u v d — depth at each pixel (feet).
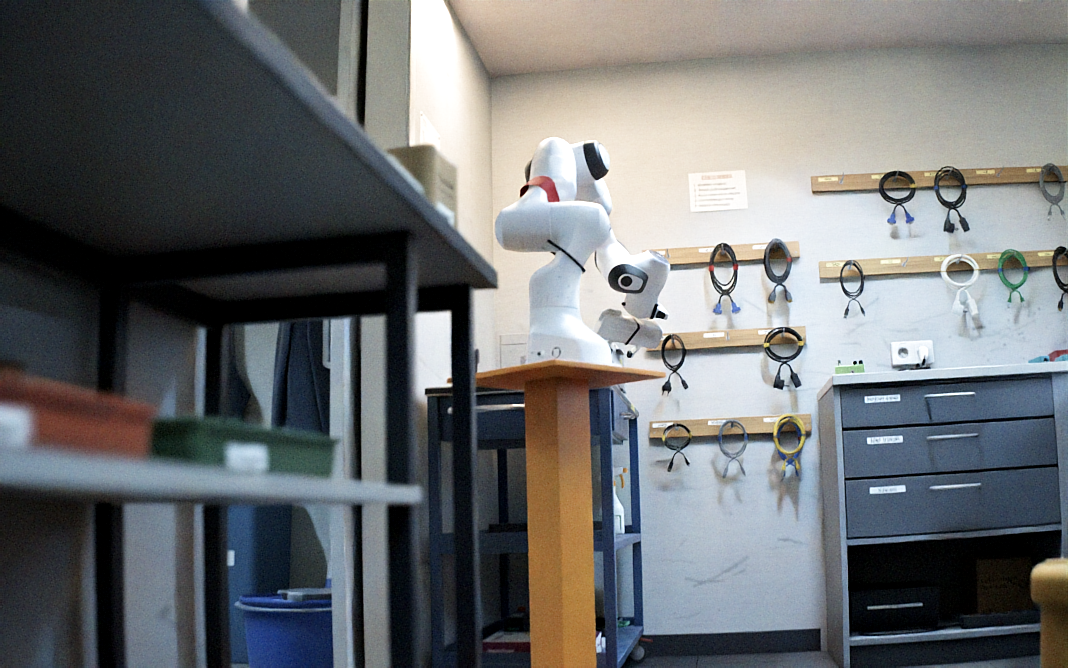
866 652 9.484
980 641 9.278
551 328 7.101
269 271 4.024
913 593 9.953
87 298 4.147
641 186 12.268
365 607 8.385
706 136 12.219
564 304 7.190
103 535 3.955
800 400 11.504
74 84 2.426
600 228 7.285
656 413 11.792
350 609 8.332
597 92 12.573
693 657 11.119
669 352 11.879
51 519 3.785
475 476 4.754
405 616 3.670
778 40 11.865
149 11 2.090
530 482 7.120
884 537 9.547
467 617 4.596
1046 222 11.264
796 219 11.850
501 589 11.347
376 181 3.331
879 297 11.518
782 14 11.189
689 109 12.315
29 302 3.736
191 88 2.516
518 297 12.327
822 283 11.671
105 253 4.057
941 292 11.386
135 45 2.246
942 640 9.356
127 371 4.441
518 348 10.604
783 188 11.939
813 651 10.970
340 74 9.060
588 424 7.194
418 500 3.782
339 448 8.475
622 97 12.501
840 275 11.461
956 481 9.491
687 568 11.434
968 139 11.603
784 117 12.076
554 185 7.569
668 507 11.589
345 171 3.221
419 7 9.639
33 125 2.666
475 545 4.673
